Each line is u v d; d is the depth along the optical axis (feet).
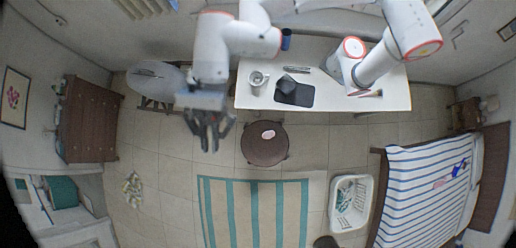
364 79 1.818
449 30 1.947
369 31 2.243
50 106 1.959
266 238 3.960
